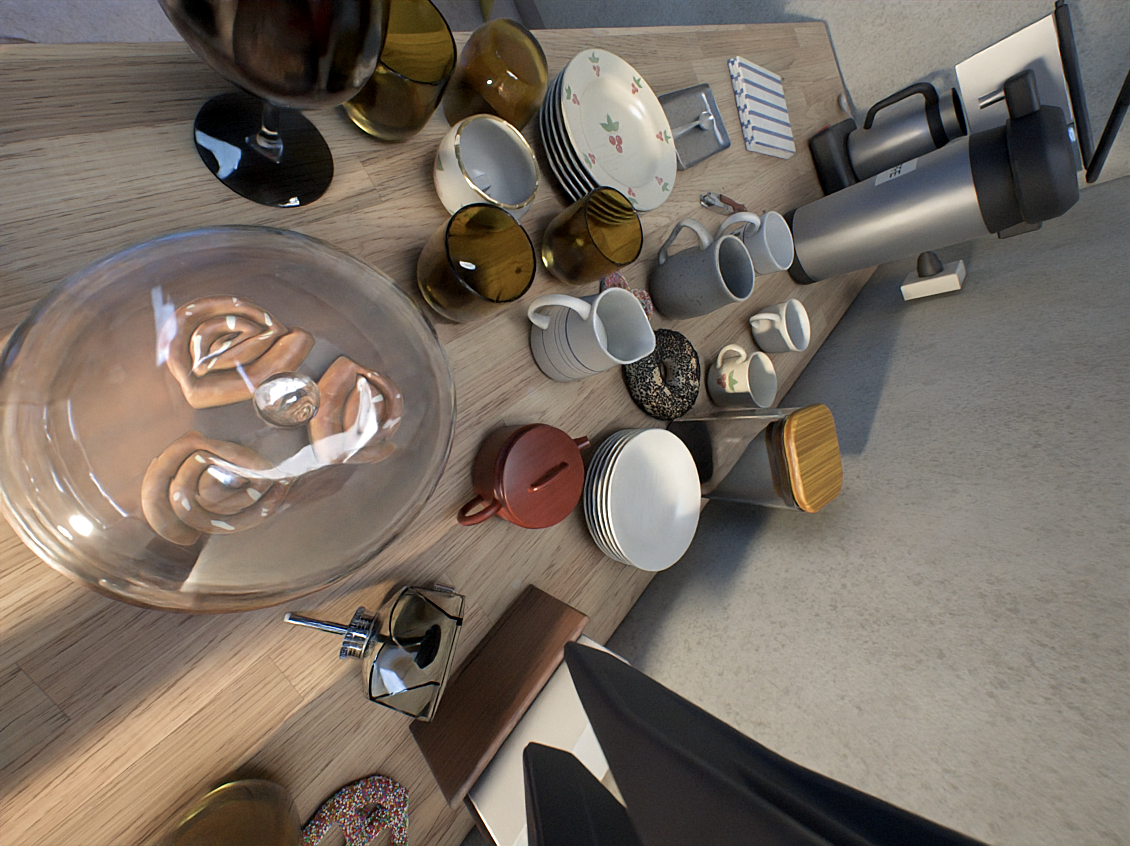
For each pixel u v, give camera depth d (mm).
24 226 231
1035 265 724
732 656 366
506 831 232
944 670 289
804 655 339
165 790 239
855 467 498
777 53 858
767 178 770
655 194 476
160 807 237
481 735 278
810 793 68
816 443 421
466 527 360
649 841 51
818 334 826
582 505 437
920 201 601
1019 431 435
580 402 450
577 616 325
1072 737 236
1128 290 552
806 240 726
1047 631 282
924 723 269
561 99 403
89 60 253
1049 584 305
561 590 410
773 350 654
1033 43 649
